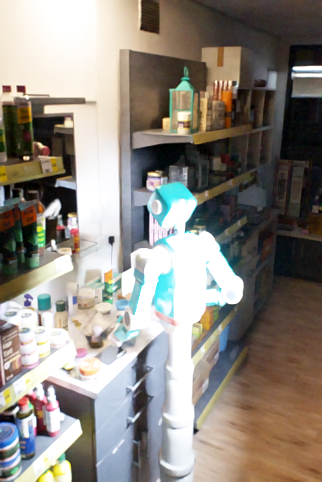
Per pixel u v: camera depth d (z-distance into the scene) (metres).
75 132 2.179
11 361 1.367
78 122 2.189
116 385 1.811
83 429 1.748
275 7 3.295
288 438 2.784
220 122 2.696
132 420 1.907
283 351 3.713
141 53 2.408
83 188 2.292
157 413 2.214
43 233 1.471
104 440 1.787
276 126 5.356
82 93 2.187
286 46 5.098
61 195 2.120
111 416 1.811
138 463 2.024
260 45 4.536
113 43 2.355
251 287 3.803
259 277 4.274
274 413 2.997
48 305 1.867
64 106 2.086
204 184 2.636
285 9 3.365
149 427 2.152
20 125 1.302
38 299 1.854
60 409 1.786
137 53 2.374
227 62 3.208
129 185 2.497
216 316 3.061
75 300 2.201
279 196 5.201
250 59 3.386
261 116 3.860
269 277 4.497
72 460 1.825
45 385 1.795
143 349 1.943
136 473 2.093
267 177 5.524
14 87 1.810
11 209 1.324
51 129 2.003
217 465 2.572
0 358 1.317
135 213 2.580
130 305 1.648
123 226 2.585
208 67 3.277
